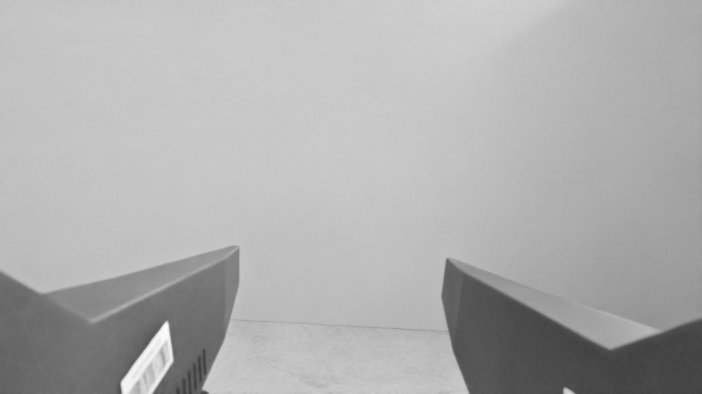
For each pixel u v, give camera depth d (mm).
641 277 683
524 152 642
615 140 641
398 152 638
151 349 69
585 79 623
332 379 552
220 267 93
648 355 51
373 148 636
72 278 665
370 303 683
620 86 626
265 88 617
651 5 606
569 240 669
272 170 639
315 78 616
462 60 615
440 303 685
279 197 647
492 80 621
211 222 653
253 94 618
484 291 88
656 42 615
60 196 640
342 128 630
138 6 593
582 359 62
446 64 615
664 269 681
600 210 661
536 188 652
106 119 621
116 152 630
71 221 648
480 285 90
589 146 642
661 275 683
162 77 611
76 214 646
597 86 625
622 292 687
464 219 659
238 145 631
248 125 626
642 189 656
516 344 77
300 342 632
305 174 641
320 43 607
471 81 621
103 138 626
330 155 637
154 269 82
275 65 611
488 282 89
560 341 66
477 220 660
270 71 612
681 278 685
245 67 611
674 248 675
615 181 653
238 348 606
